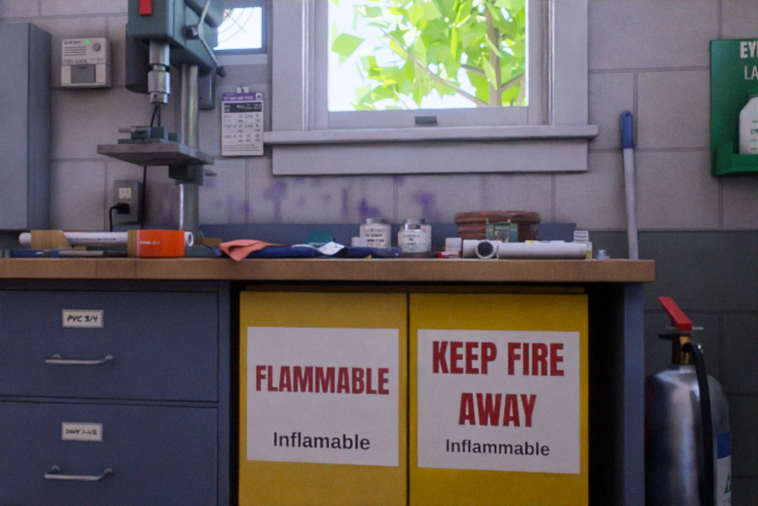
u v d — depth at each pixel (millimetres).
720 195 1577
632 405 1004
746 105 1521
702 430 1018
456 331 1038
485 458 1030
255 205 1719
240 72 1729
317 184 1699
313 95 1730
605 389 1135
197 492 1099
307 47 1716
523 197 1634
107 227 1771
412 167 1655
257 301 1079
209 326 1099
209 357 1099
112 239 1257
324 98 1736
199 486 1098
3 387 1144
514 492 1024
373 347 1054
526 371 1024
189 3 1522
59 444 1130
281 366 1073
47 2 1798
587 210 1614
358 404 1056
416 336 1046
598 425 1190
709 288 1577
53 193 1790
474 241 1151
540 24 1668
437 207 1660
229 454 1095
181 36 1485
